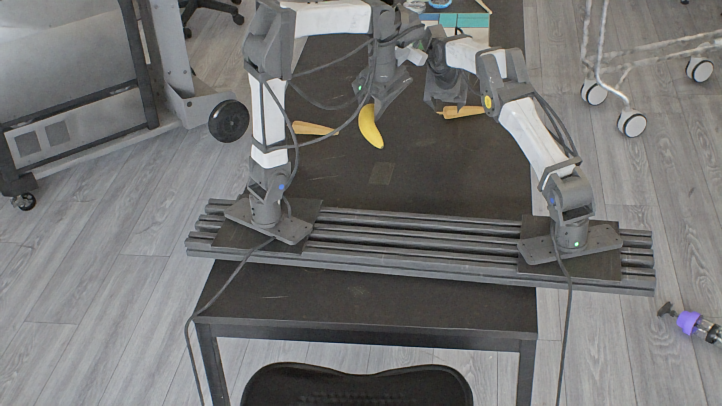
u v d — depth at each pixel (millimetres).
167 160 3622
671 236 3021
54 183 3531
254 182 1840
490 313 1668
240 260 1840
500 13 2792
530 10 4630
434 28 2056
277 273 1803
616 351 2597
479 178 2041
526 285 1721
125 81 3394
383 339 1687
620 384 2492
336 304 1715
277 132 1739
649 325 2677
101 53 3282
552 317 2730
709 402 2420
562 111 3755
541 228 1796
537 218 1824
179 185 3464
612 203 3196
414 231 1823
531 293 1707
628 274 1684
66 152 3386
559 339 2651
